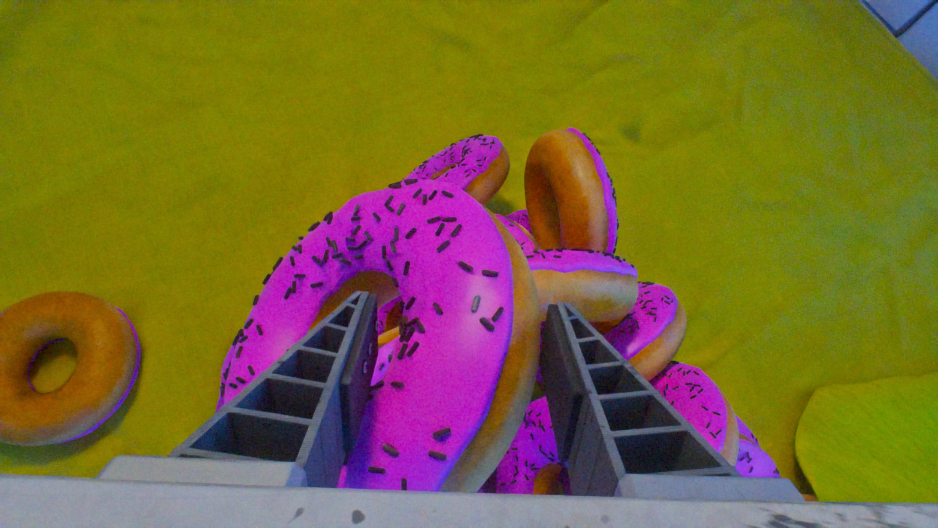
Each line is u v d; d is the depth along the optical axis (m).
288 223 0.409
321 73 0.465
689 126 0.489
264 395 0.087
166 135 0.425
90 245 0.385
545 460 0.253
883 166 0.498
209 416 0.352
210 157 0.422
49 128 0.416
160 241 0.392
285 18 0.483
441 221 0.128
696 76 0.513
